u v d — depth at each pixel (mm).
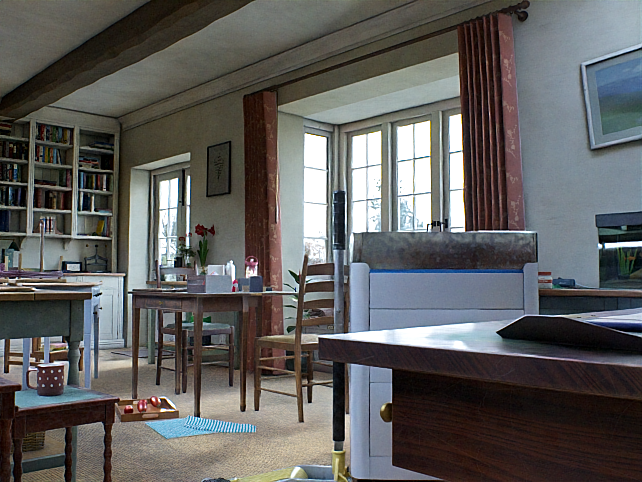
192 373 5417
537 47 3766
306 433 3336
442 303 2511
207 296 3683
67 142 7211
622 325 639
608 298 2968
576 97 3580
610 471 426
